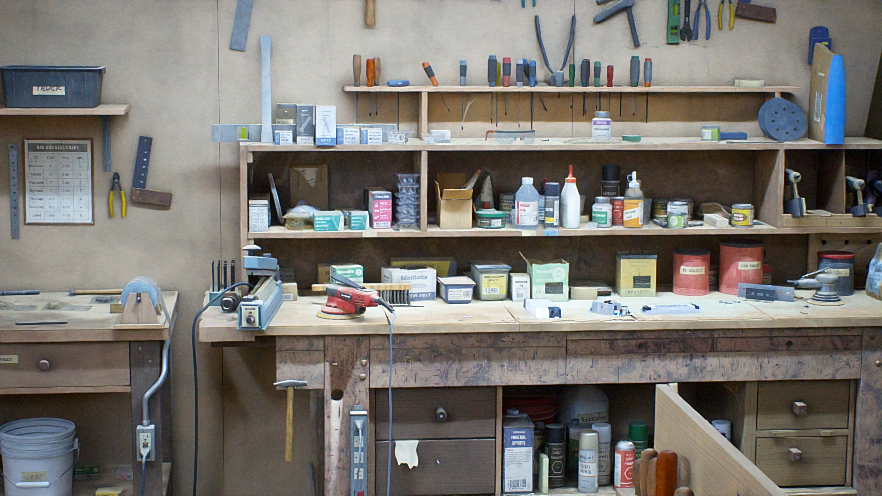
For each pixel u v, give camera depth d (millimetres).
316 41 5494
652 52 5630
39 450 5044
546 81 5603
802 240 5781
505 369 5102
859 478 5287
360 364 5043
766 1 5649
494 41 5563
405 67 5541
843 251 5636
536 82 5556
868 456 5280
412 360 5063
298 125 5265
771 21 5662
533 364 5110
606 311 5171
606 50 5611
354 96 5536
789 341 5245
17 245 5483
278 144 5254
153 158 5491
